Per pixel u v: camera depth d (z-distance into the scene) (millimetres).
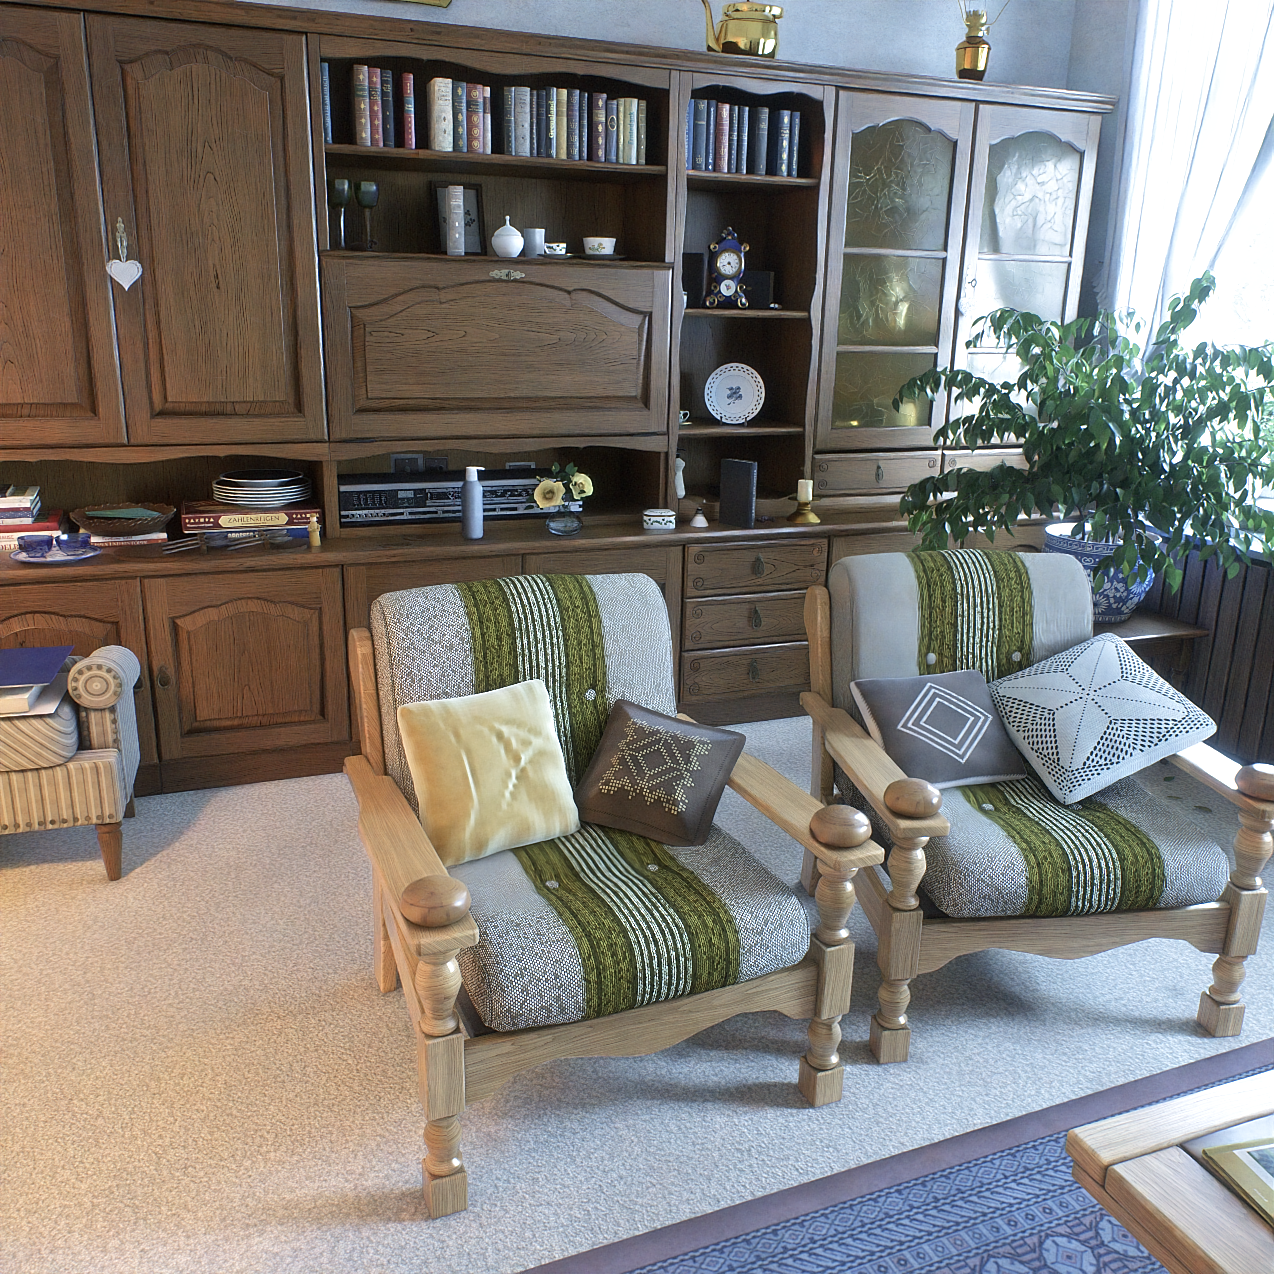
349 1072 2217
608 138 3544
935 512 3840
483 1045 1834
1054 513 4299
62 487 3564
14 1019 2354
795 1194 1929
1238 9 3651
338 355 3387
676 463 4013
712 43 3679
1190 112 3839
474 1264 1784
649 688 2430
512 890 2012
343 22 3141
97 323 3136
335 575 3399
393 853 1936
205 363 3263
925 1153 2029
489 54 3317
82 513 3419
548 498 3620
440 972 1749
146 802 3364
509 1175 1966
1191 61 3823
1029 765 2619
